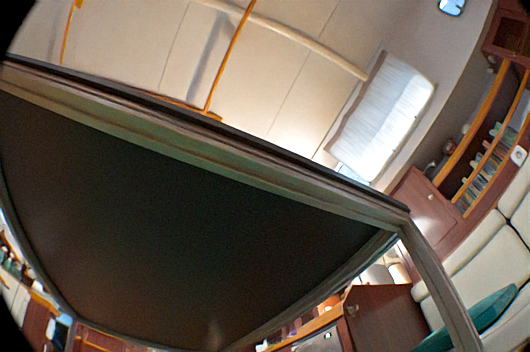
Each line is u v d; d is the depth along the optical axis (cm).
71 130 29.3
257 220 48.6
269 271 62.1
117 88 28.2
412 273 105.2
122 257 52.2
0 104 18.1
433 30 102.3
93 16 83.9
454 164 100.1
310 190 39.3
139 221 44.7
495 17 64.9
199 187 41.5
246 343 102.1
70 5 69.1
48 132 27.7
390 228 50.6
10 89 15.6
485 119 84.2
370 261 59.7
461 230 85.7
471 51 86.1
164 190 40.7
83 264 53.7
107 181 37.3
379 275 104.8
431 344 41.9
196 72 127.0
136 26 99.9
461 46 90.6
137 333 104.2
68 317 223.1
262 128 154.6
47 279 59.2
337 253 61.4
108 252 50.5
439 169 134.5
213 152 32.5
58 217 40.5
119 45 104.0
